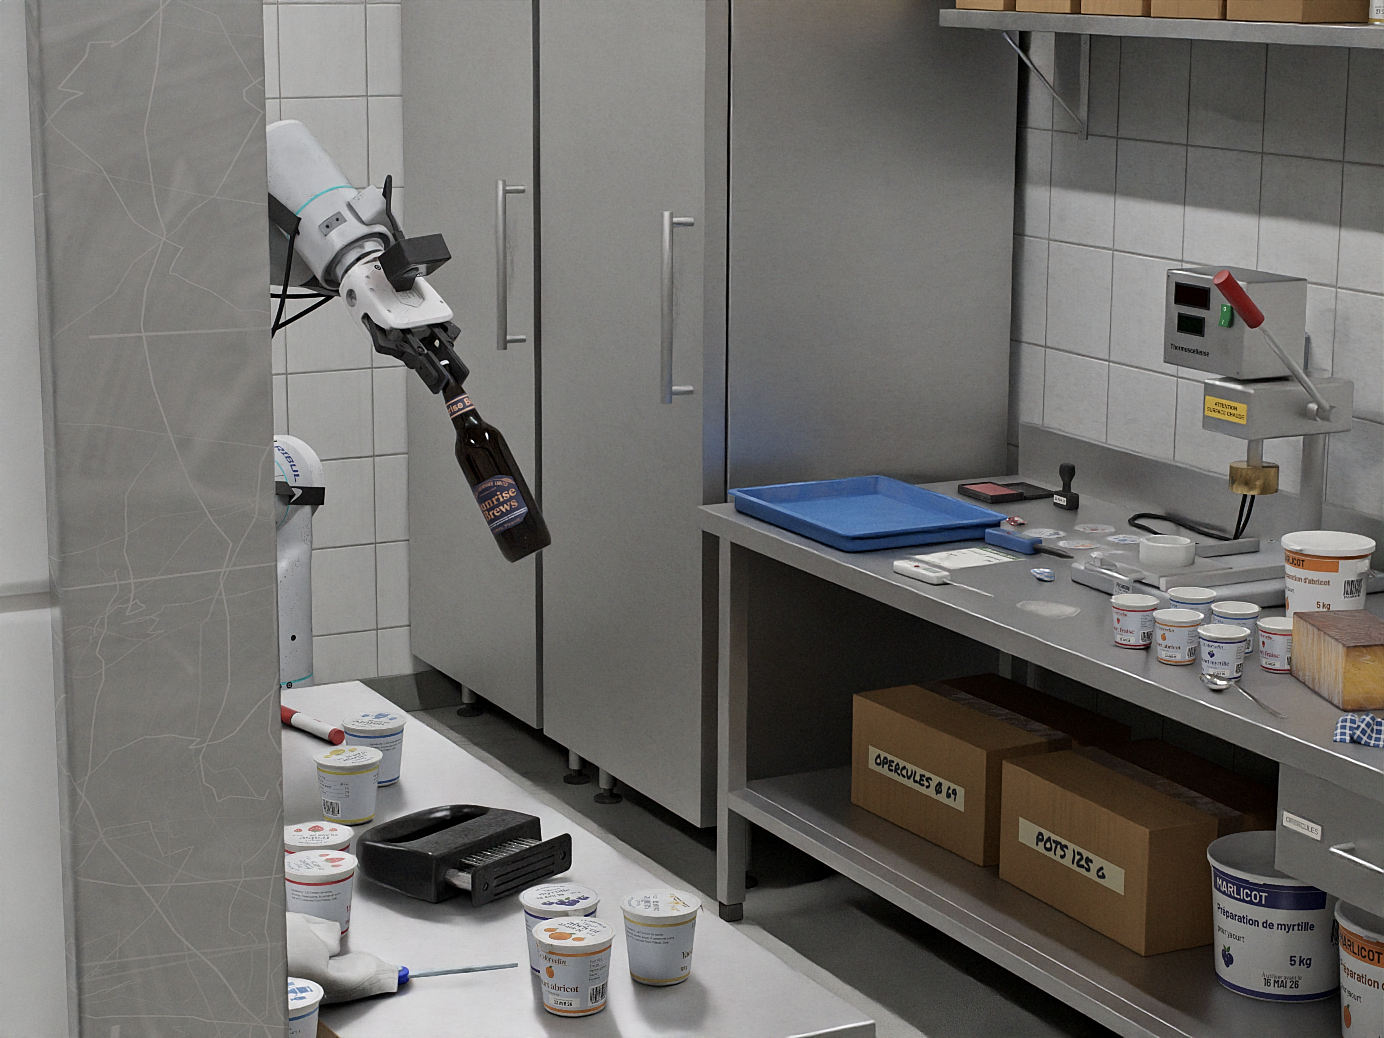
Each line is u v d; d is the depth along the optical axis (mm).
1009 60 5055
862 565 4402
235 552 553
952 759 4565
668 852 5362
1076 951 4145
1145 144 4799
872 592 4347
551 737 5619
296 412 6084
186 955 564
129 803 552
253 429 550
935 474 5147
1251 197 4557
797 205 4905
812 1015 2284
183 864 560
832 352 4994
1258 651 3878
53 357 529
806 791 4922
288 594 3515
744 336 4904
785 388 4962
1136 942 4134
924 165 5012
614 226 5147
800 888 5162
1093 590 4240
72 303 529
